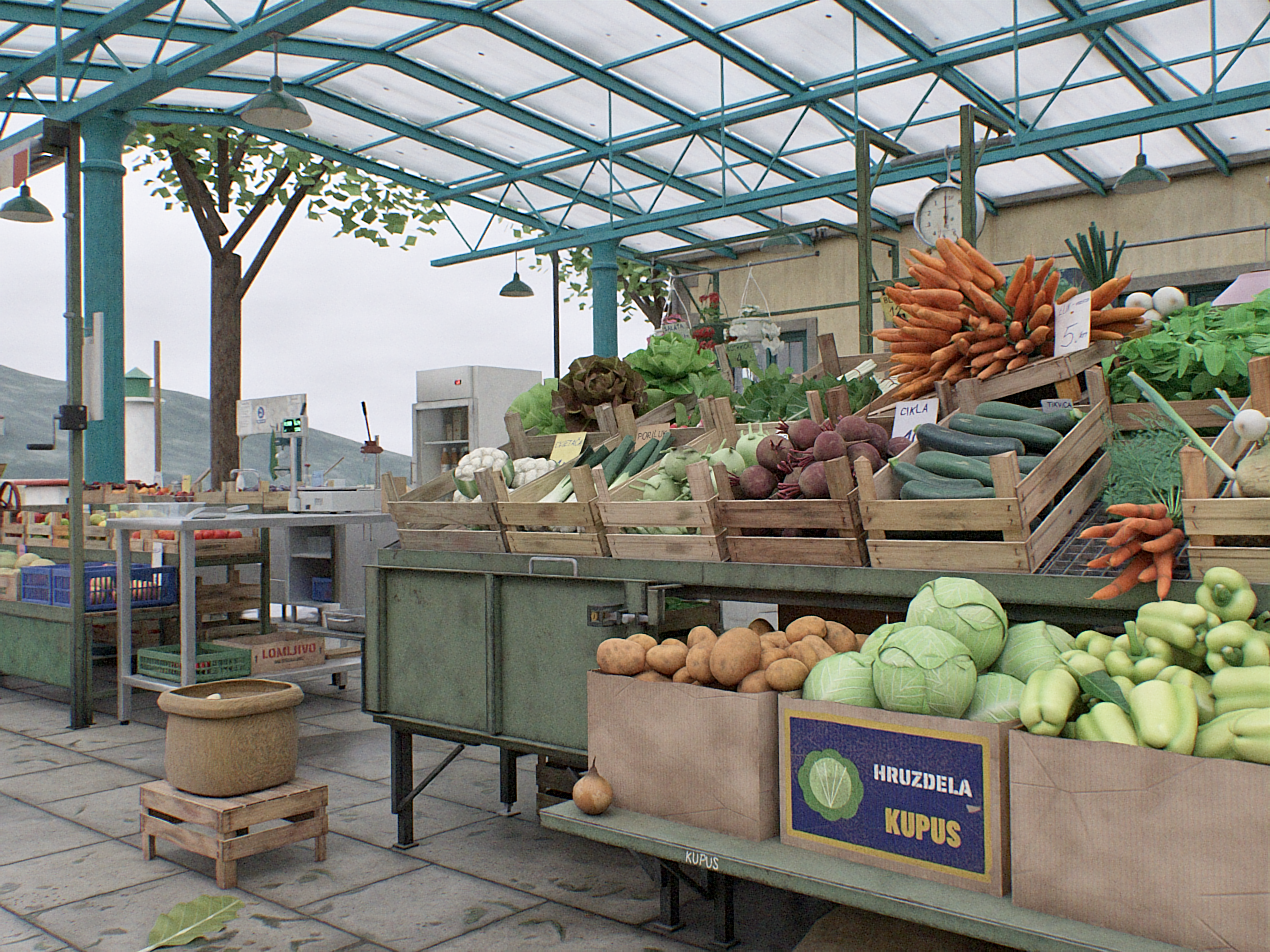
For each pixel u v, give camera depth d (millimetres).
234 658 4799
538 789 3376
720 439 2856
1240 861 1401
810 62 8753
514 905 2645
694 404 3430
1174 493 1988
